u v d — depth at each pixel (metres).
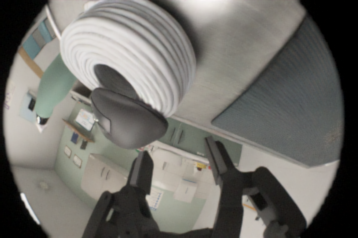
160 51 0.055
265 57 0.060
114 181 1.156
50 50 0.606
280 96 0.078
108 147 1.603
